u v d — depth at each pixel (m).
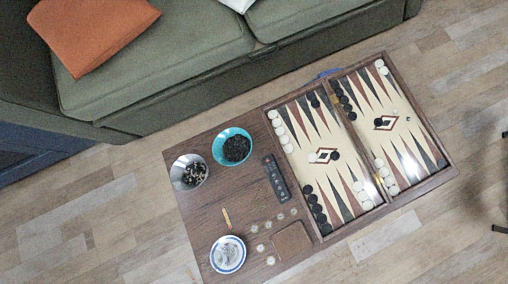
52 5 0.779
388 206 0.776
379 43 1.419
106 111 0.900
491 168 1.250
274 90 1.329
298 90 0.868
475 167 1.249
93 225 1.132
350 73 0.881
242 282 0.711
